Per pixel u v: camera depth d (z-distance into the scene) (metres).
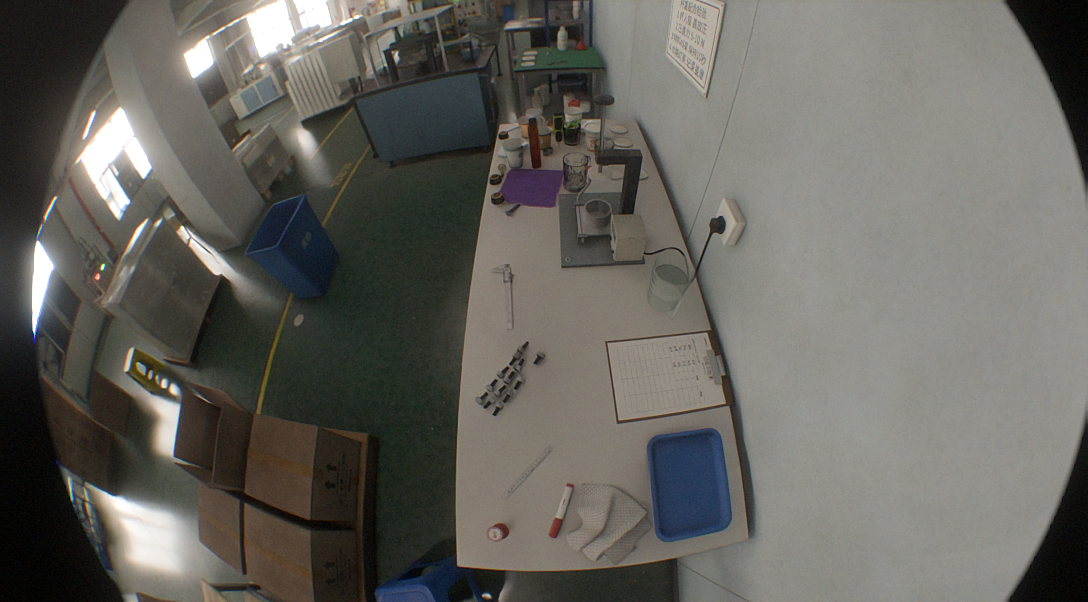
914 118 0.196
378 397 1.645
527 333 0.904
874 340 0.332
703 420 0.761
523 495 0.680
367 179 2.753
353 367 1.738
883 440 0.290
